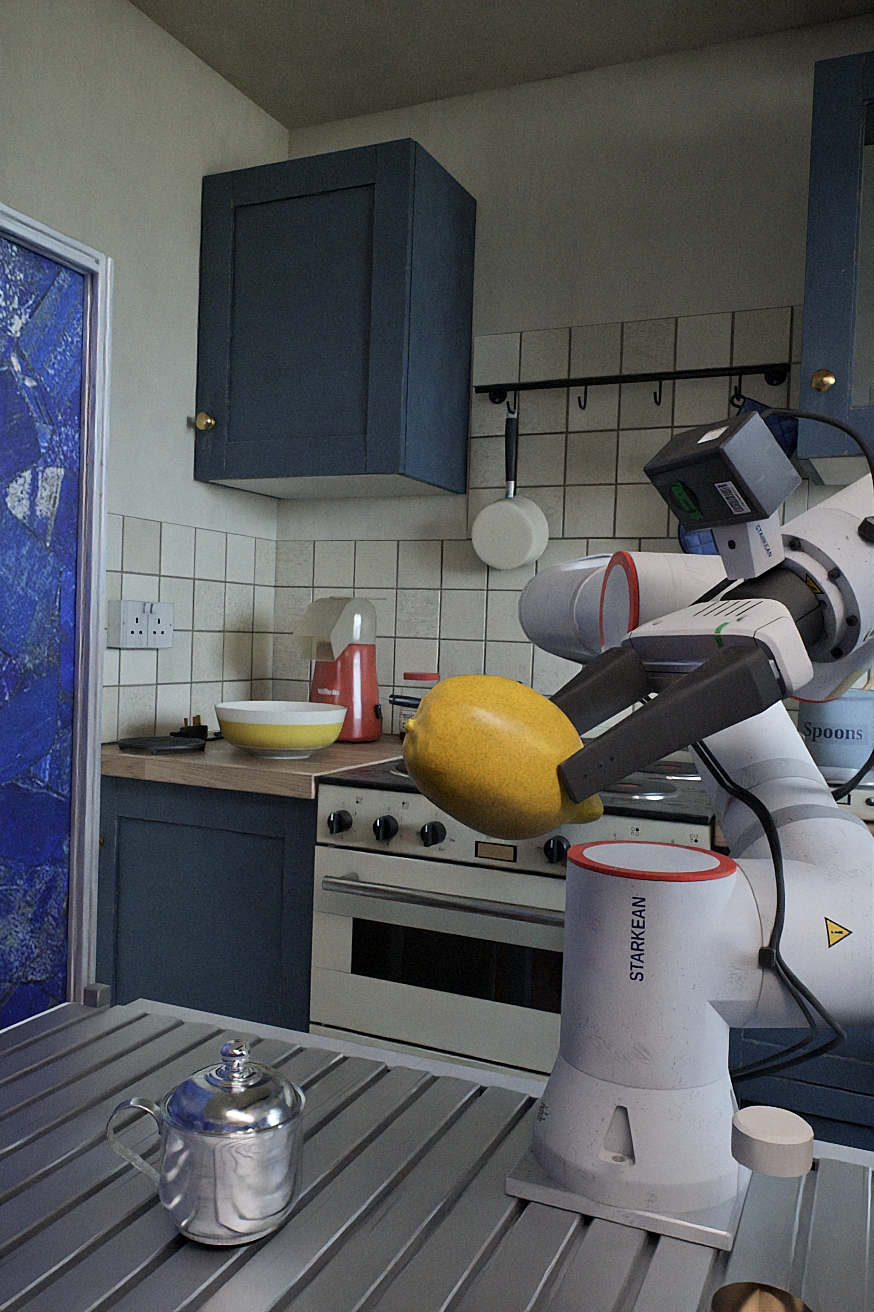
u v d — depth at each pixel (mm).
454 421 2109
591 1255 643
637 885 686
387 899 1501
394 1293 599
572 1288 610
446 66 2064
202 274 2087
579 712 567
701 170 1968
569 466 2076
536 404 2103
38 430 971
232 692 2243
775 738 869
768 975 692
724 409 1948
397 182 1901
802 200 1893
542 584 983
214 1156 618
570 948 726
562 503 2083
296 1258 629
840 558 548
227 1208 619
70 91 1769
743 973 690
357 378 1950
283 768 1670
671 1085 687
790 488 535
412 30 1944
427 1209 688
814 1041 1357
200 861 1770
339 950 1602
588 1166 687
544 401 2096
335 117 2286
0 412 929
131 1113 807
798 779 829
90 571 1017
